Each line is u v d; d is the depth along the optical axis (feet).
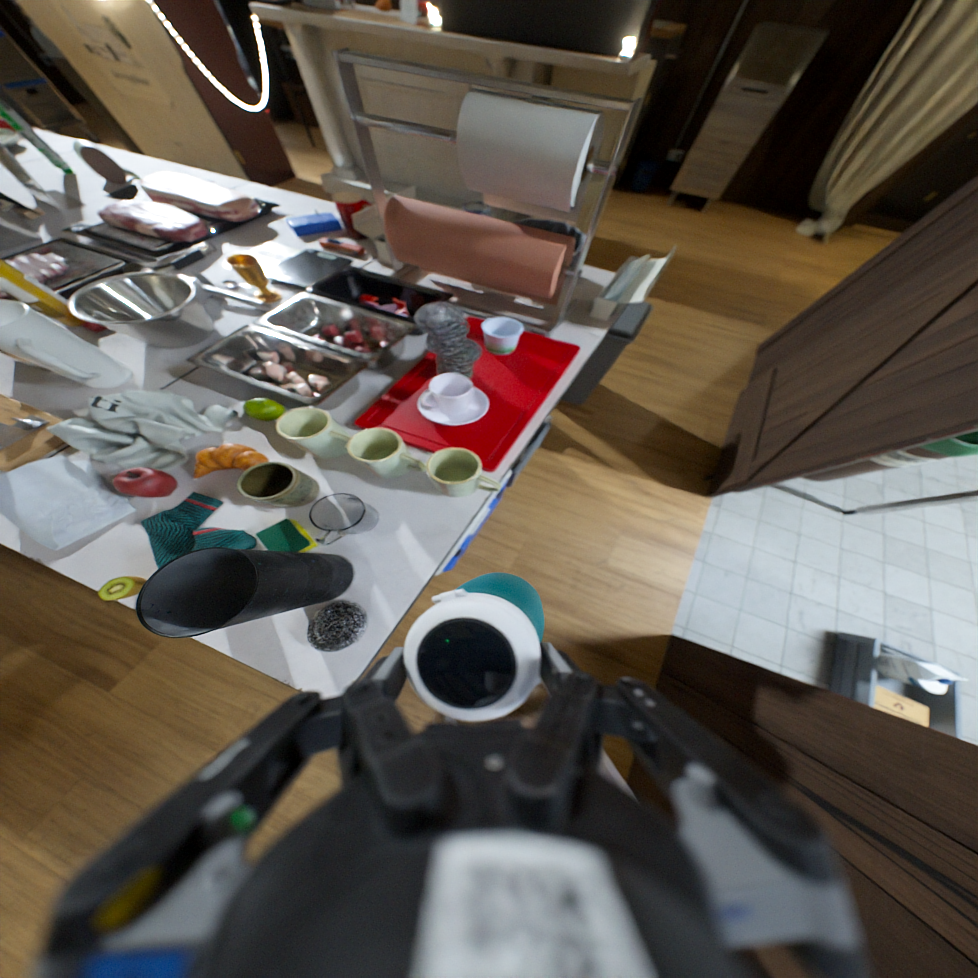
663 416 5.027
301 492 1.371
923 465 4.797
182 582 0.851
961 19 5.517
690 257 7.547
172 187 2.558
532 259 1.861
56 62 6.812
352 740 0.246
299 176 8.684
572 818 0.170
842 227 8.574
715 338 6.070
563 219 1.808
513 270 1.960
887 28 6.094
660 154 8.832
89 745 2.798
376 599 1.347
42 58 9.632
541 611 0.606
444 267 2.156
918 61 5.998
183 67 6.034
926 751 1.460
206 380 1.899
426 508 1.563
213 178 3.222
